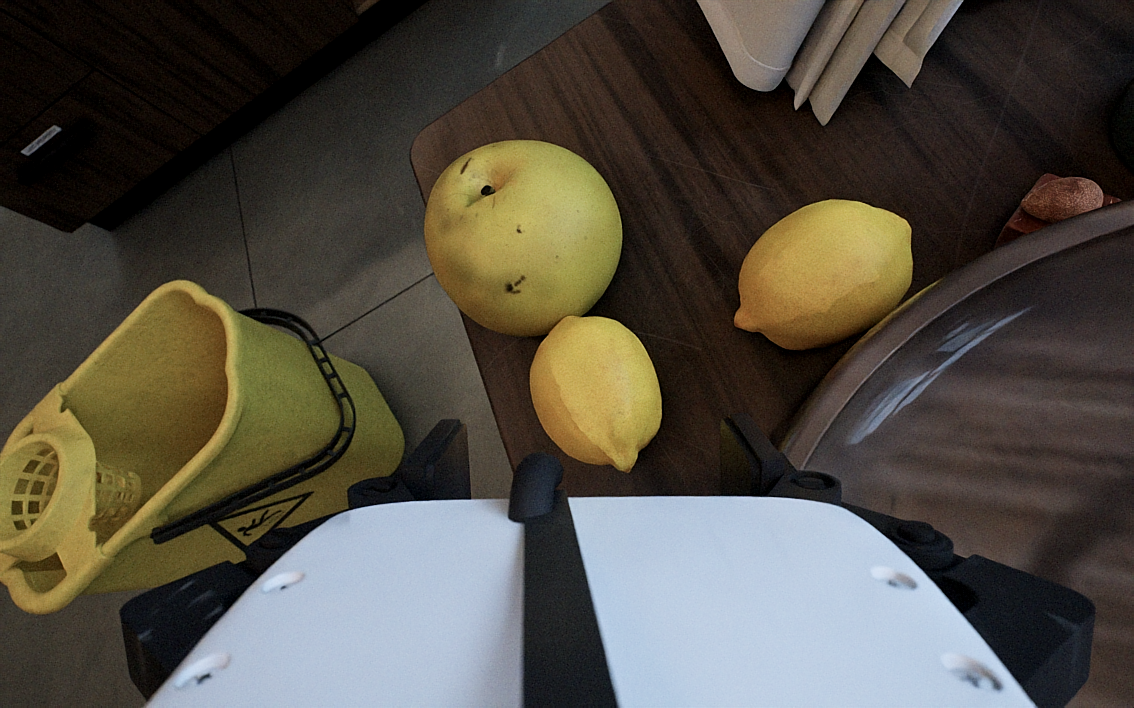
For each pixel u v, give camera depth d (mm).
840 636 70
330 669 67
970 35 282
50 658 1450
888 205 274
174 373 1108
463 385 1232
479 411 1200
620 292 312
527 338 325
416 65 1564
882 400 201
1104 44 259
